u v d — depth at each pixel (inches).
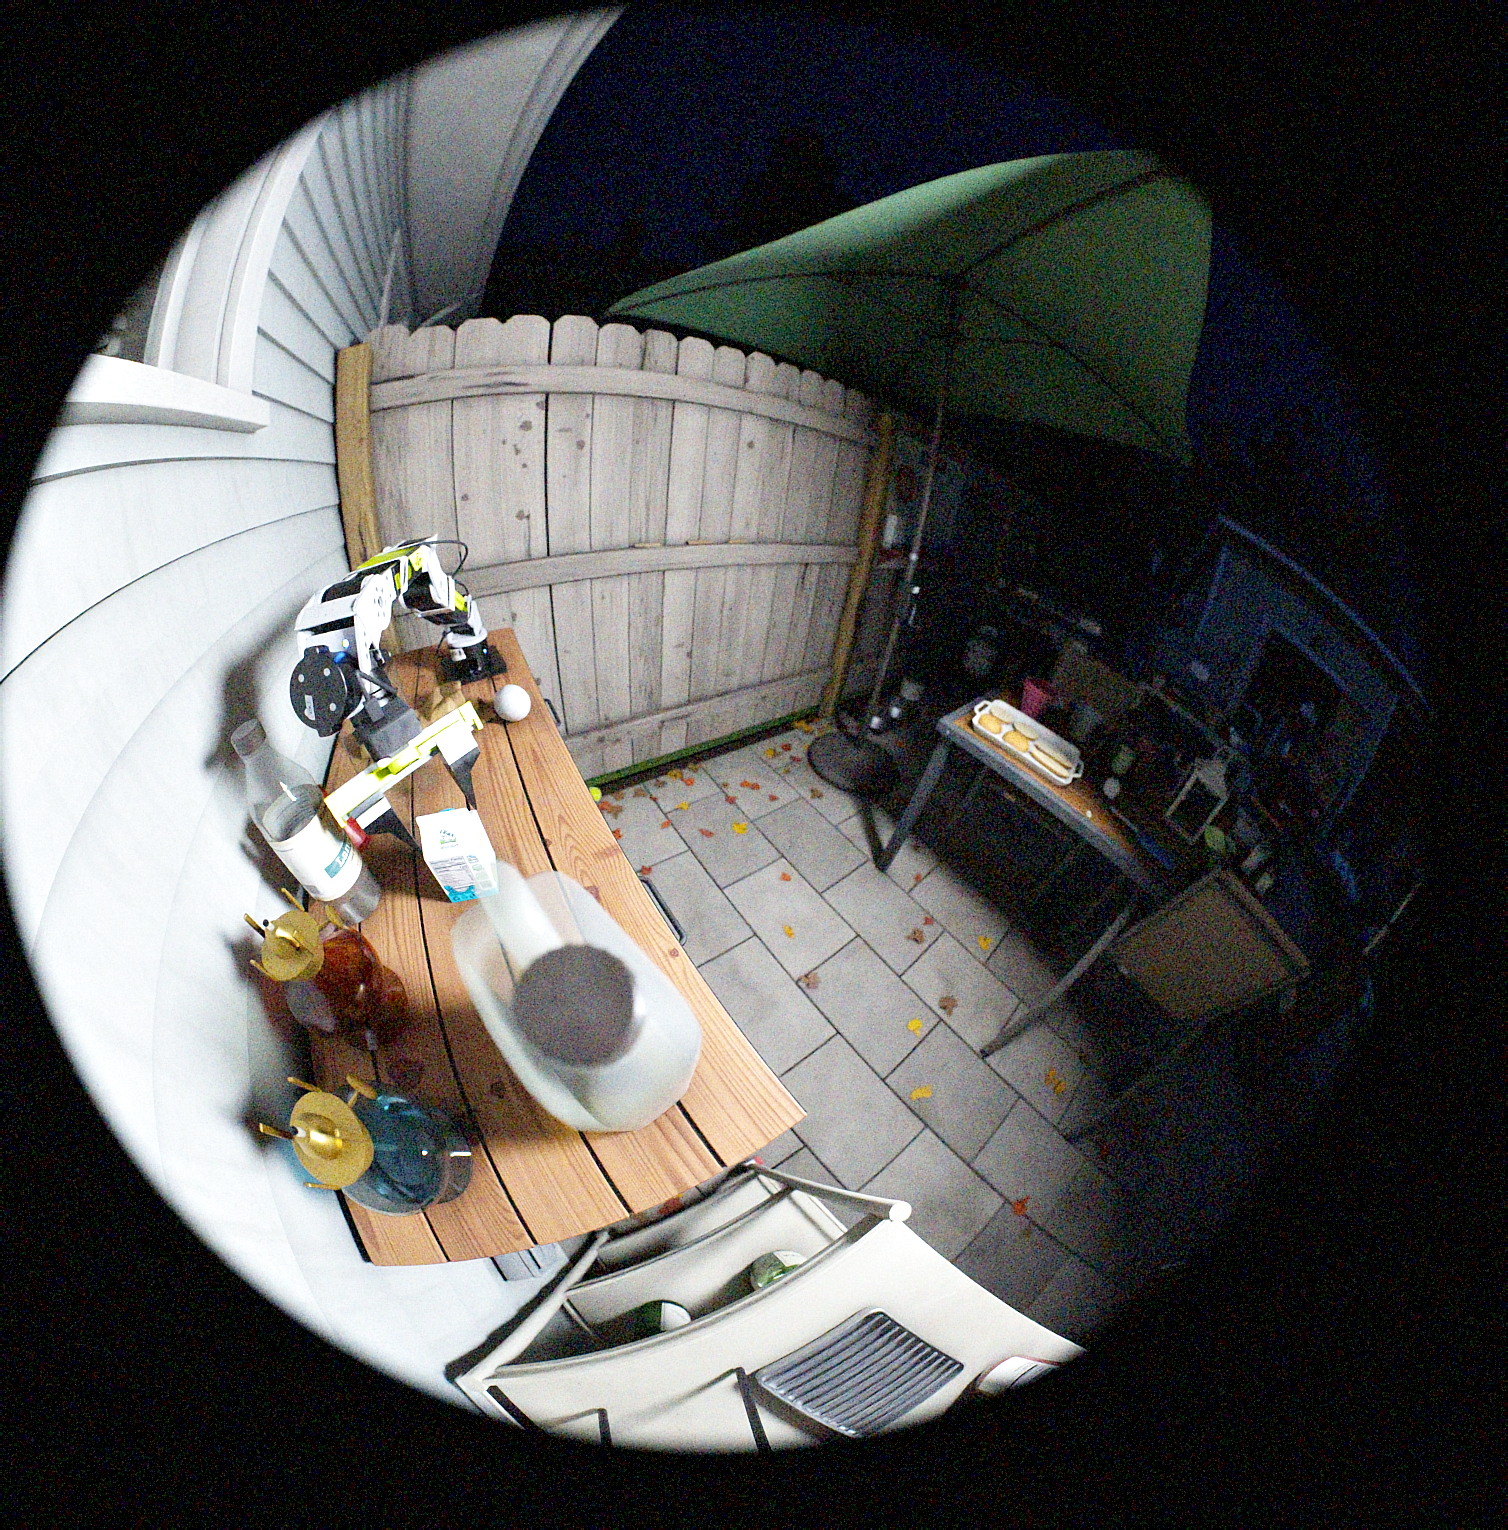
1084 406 39.54
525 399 34.62
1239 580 89.79
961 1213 16.93
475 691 29.55
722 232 247.33
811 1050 37.52
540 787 21.85
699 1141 8.79
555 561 47.05
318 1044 7.68
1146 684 68.01
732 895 55.92
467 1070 9.39
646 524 52.55
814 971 46.43
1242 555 82.92
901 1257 4.78
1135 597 291.57
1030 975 42.70
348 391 20.57
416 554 15.38
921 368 59.85
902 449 66.65
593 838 19.38
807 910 54.34
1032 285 19.31
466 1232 4.21
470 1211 4.97
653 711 71.40
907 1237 5.52
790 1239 10.91
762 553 64.25
